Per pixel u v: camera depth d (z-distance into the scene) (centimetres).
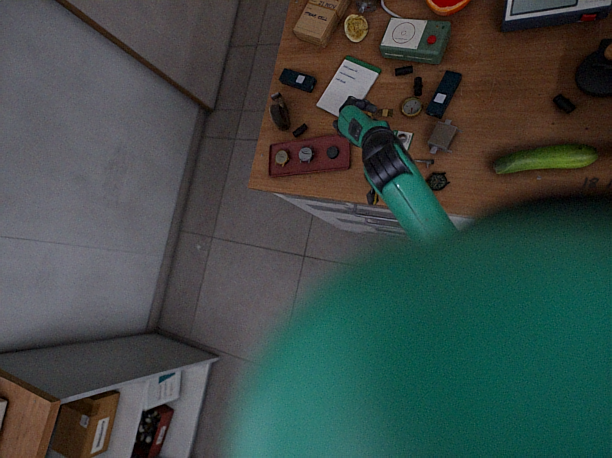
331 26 92.7
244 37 221.3
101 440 148.4
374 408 7.1
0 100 130.7
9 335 144.7
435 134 77.2
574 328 6.1
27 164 140.7
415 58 82.4
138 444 185.2
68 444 144.2
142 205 191.3
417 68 84.2
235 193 205.8
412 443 6.8
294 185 92.0
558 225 7.1
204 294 203.2
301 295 180.6
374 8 89.4
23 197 141.2
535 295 6.4
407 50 80.9
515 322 6.4
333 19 92.0
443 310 6.9
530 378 6.2
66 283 161.3
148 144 188.7
